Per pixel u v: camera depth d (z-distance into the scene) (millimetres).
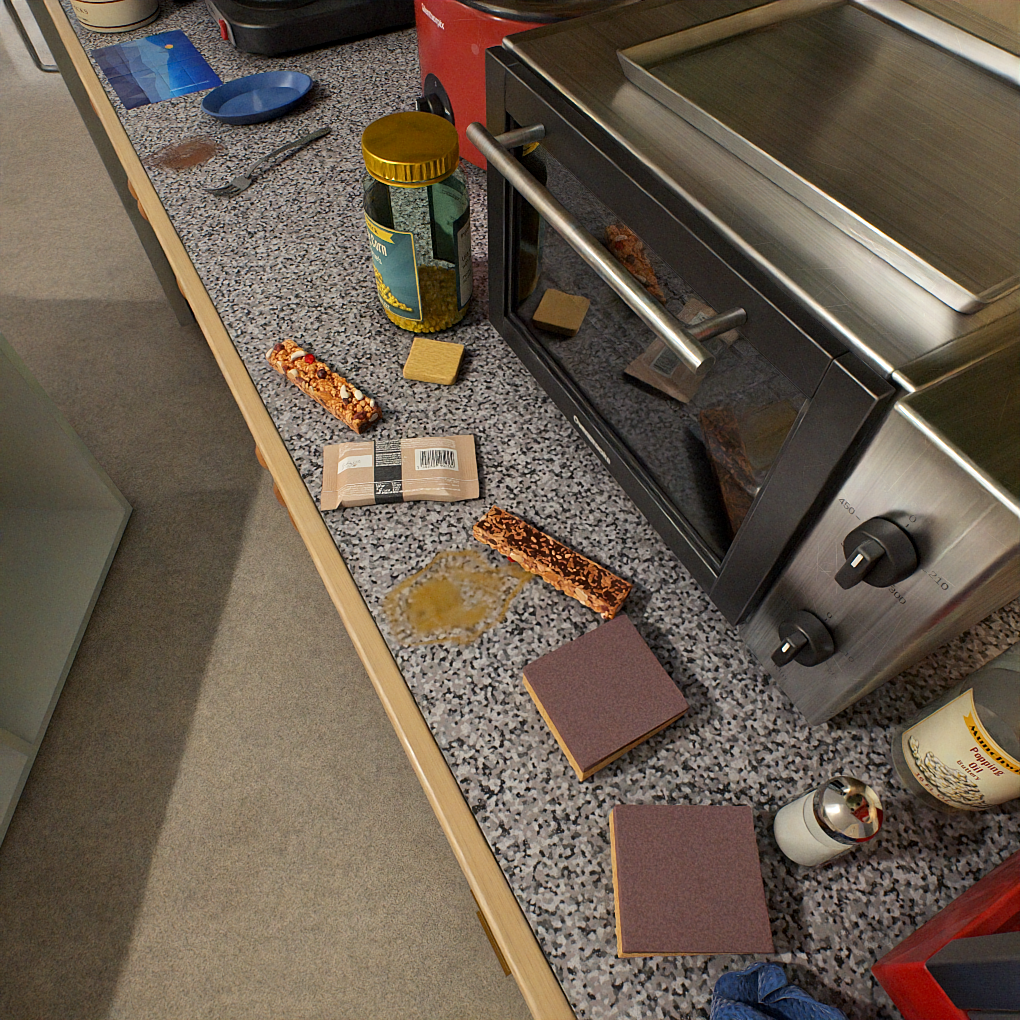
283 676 1457
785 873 444
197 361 1934
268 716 1412
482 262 759
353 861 1273
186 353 1950
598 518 585
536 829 456
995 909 368
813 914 432
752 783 473
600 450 579
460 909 1234
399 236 603
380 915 1228
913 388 314
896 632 367
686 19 501
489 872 441
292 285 736
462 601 542
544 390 629
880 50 471
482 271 751
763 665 498
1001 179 392
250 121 892
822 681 442
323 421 637
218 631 1509
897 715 499
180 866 1265
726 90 441
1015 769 385
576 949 421
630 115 431
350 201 815
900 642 367
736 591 484
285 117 910
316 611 1536
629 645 498
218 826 1302
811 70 455
